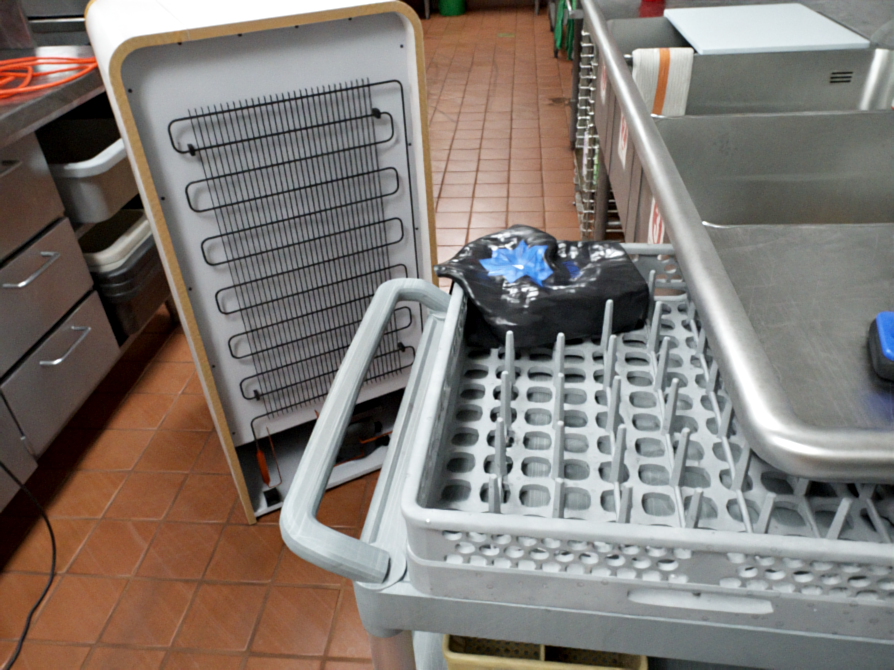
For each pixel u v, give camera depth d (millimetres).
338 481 1751
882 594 544
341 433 746
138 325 2092
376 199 1459
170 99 1189
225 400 1531
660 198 950
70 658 1427
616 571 580
